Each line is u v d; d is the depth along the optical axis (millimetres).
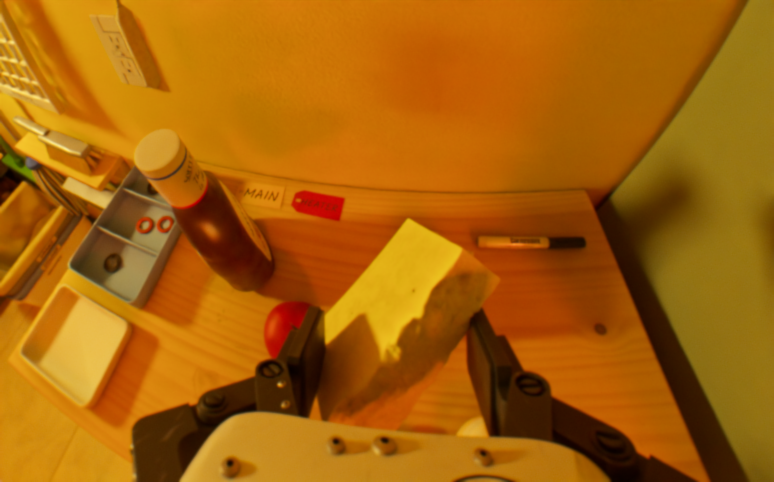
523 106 267
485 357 67
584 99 245
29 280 677
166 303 269
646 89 220
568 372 154
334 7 268
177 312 260
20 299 647
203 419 57
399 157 344
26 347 203
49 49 439
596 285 205
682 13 179
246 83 341
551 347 175
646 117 233
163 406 178
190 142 443
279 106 347
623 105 235
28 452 415
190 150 457
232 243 229
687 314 146
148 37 349
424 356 82
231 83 348
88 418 162
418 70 277
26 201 918
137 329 241
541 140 282
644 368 135
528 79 252
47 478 376
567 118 260
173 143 215
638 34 200
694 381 119
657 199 214
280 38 298
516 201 318
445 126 303
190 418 57
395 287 111
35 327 219
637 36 201
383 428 68
